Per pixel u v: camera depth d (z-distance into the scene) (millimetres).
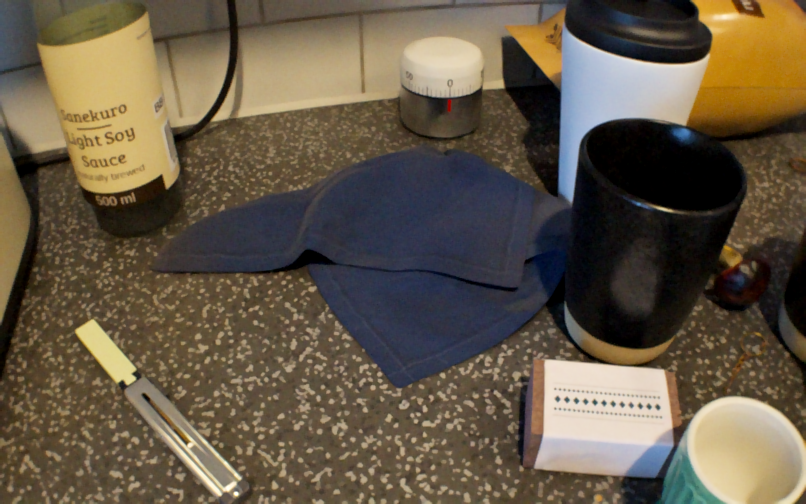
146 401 291
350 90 518
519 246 364
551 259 351
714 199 278
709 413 211
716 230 243
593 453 255
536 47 462
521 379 308
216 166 453
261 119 503
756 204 416
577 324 309
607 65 311
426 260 358
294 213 385
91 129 335
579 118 346
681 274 257
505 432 286
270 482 267
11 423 285
